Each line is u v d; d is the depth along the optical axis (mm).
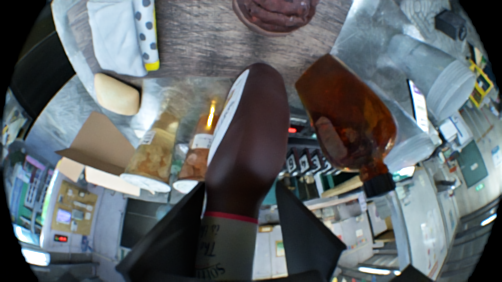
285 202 76
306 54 173
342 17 116
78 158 727
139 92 202
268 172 84
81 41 77
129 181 182
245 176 79
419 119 150
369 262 2141
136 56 125
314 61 182
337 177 505
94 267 1184
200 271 52
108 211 2072
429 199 677
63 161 654
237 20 130
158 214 2168
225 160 78
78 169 964
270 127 82
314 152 349
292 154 325
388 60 155
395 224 555
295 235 57
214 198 79
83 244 1187
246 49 167
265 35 136
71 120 1047
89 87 152
